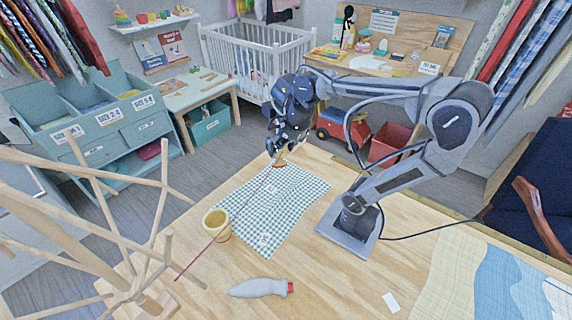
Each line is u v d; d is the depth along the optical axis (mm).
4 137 1612
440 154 344
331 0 2007
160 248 608
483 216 1359
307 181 772
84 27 1386
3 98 1513
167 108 1887
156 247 610
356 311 505
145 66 2055
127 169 1960
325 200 719
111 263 1478
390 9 1754
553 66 1147
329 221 650
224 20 2506
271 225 656
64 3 1313
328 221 650
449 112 305
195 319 495
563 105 1492
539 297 525
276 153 694
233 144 2330
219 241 614
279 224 658
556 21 1057
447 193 1884
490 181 1888
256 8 2009
